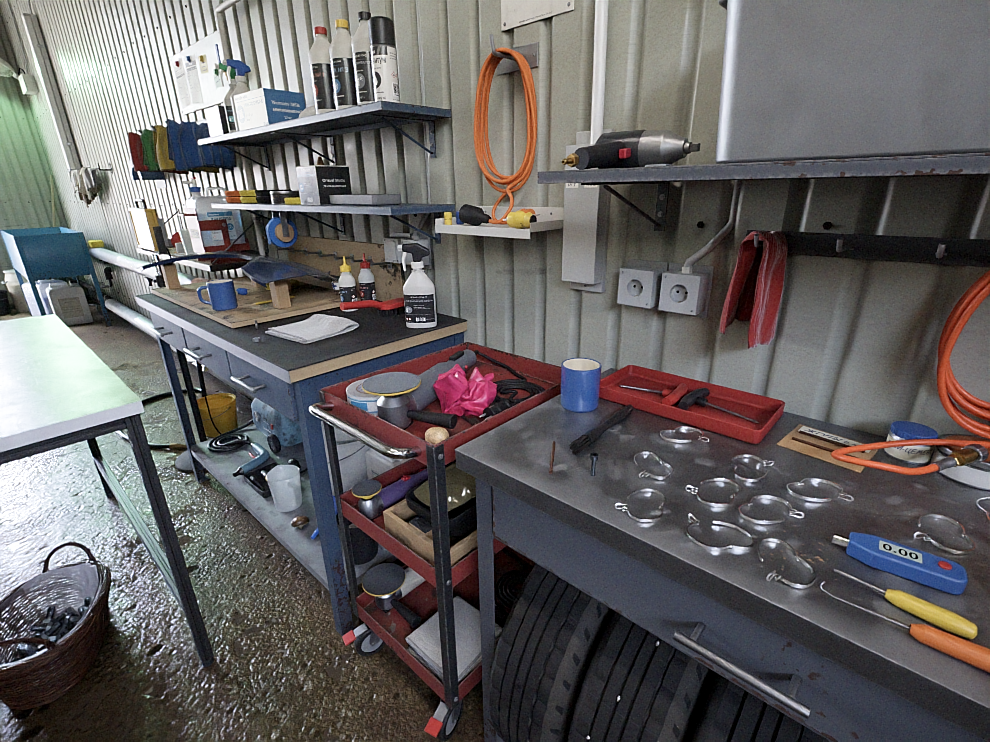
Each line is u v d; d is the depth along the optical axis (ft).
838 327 2.941
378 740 4.019
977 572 1.891
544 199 4.122
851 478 2.502
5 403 3.708
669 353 3.697
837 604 1.760
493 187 4.165
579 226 3.718
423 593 4.886
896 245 2.618
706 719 2.429
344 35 4.495
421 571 3.517
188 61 7.893
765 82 2.003
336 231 6.438
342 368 4.229
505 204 4.381
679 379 3.609
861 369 2.899
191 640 4.948
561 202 3.974
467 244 4.828
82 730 4.134
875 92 1.790
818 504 2.305
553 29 3.616
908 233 2.591
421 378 3.786
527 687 2.942
